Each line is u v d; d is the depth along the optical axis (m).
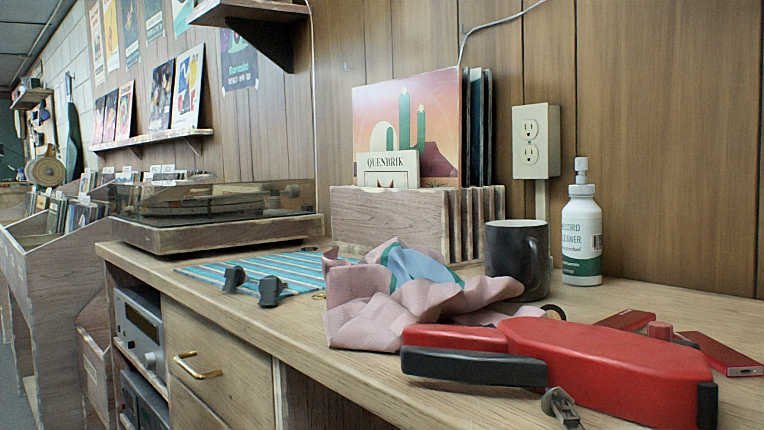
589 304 0.715
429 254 0.780
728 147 0.726
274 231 1.254
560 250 0.944
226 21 1.499
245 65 1.870
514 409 0.429
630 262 0.847
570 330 0.476
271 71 1.726
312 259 1.089
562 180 0.930
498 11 1.006
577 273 0.806
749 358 0.486
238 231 1.208
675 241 0.791
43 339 1.872
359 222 1.134
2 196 5.119
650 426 0.390
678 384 0.379
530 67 0.961
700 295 0.739
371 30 1.308
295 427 0.697
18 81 7.643
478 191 0.976
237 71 1.925
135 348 1.326
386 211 1.059
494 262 0.741
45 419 1.889
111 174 3.030
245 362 0.761
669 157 0.787
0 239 2.862
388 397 0.476
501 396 0.453
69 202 2.477
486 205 0.999
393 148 1.104
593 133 0.877
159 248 1.120
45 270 1.864
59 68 4.925
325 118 1.501
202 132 2.129
